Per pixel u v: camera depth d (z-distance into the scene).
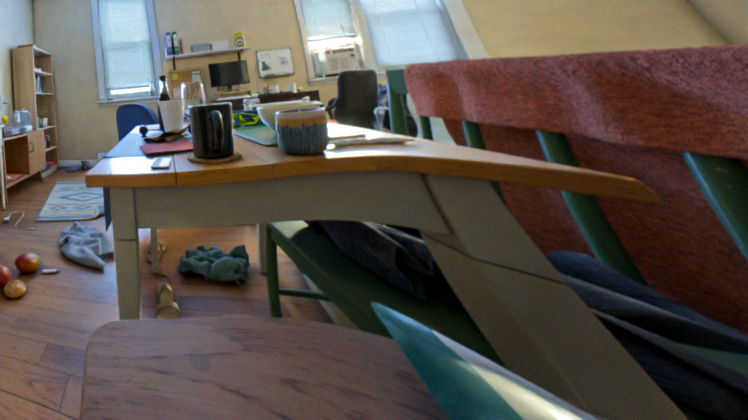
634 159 0.500
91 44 4.032
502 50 2.619
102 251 1.413
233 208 0.425
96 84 3.939
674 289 0.515
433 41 2.755
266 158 0.418
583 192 0.300
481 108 0.554
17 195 2.671
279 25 3.289
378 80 2.835
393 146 0.372
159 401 0.143
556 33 2.574
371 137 0.440
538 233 0.571
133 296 0.447
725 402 0.365
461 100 0.579
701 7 2.475
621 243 0.490
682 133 0.452
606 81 0.476
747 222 0.440
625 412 0.313
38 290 1.114
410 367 0.166
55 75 4.137
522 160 0.323
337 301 0.470
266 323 0.184
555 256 0.462
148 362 0.163
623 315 0.396
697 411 0.379
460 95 0.579
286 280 0.976
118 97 3.883
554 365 0.320
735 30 2.430
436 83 0.606
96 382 0.154
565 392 0.322
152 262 1.189
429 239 0.363
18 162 2.860
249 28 3.410
